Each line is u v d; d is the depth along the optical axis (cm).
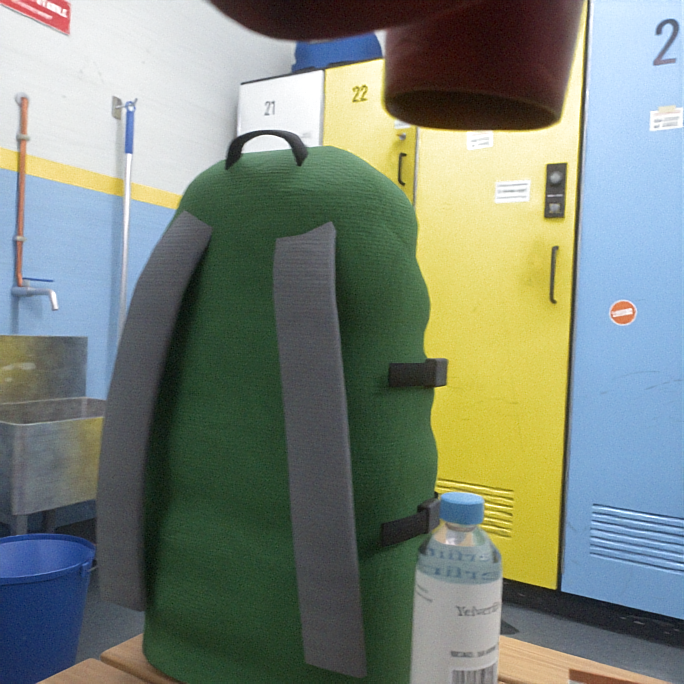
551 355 189.2
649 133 176.7
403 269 57.4
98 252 228.0
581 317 185.1
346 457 50.6
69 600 140.9
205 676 60.6
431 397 62.0
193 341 60.6
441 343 206.1
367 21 25.4
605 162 182.2
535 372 191.4
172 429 61.4
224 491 58.8
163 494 63.5
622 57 180.2
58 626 139.5
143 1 239.2
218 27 272.3
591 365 183.7
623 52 180.1
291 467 52.5
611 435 180.9
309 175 57.6
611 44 181.7
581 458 184.8
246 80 288.5
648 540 176.4
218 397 59.6
